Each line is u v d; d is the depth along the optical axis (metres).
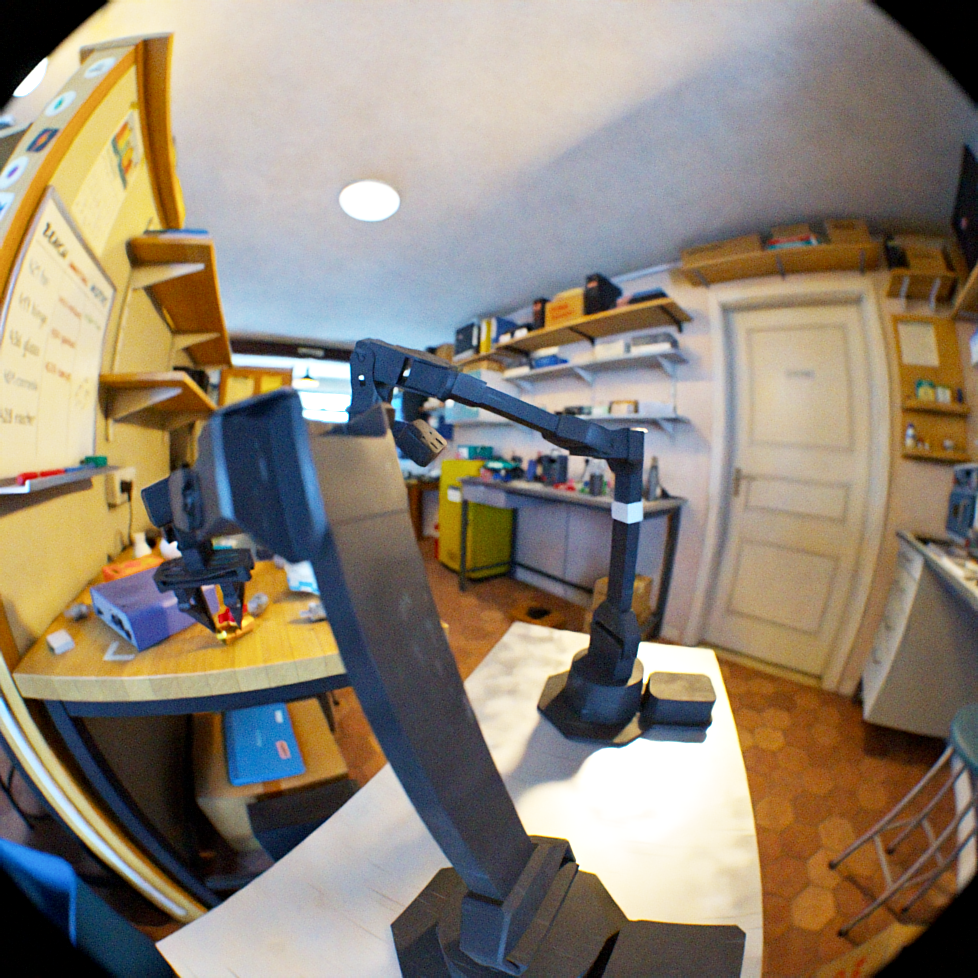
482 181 1.201
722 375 1.560
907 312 0.676
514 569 2.931
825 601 1.205
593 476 1.650
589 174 1.087
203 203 0.957
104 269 0.315
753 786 0.689
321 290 2.290
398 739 0.103
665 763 0.347
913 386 0.731
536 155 1.007
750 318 1.465
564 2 0.267
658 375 1.890
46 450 0.250
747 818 0.215
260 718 0.725
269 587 0.583
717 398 1.599
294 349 3.582
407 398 3.748
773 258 1.090
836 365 1.121
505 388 2.783
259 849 0.460
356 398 0.365
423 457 0.377
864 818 0.307
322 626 0.475
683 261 1.452
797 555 1.354
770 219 1.009
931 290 0.491
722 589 1.694
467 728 0.127
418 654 0.121
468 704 0.133
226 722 0.661
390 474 0.138
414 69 0.547
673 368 1.795
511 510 2.954
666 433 1.881
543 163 1.054
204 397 0.848
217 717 0.686
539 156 1.011
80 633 0.245
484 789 0.119
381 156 0.987
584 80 0.577
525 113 0.772
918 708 0.422
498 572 2.942
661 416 1.659
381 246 1.759
